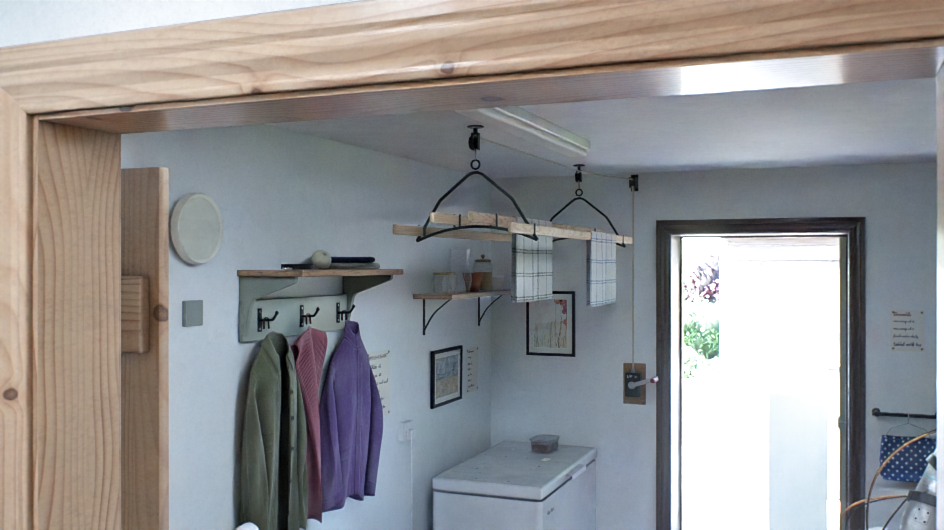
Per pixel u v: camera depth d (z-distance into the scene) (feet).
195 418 9.251
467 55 2.512
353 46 2.617
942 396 2.312
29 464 3.161
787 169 15.009
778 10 2.182
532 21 2.409
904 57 2.212
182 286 9.073
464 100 2.809
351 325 11.692
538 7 2.407
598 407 16.216
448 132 11.046
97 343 3.429
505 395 16.889
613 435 16.111
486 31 2.460
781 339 23.525
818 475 17.986
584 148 11.671
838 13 2.142
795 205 14.960
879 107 9.239
